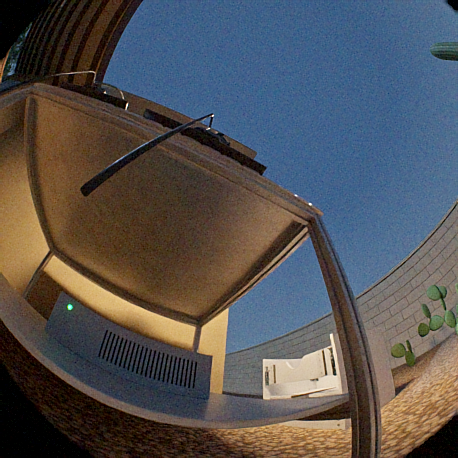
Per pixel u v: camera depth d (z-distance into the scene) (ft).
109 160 1.388
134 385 0.554
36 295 1.627
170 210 1.728
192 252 2.081
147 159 1.409
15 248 1.621
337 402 0.447
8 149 2.061
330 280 1.114
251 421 0.318
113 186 1.559
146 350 0.908
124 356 0.774
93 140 1.248
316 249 1.384
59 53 3.011
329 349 1.911
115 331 0.873
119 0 2.357
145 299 3.036
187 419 0.258
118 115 1.110
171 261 2.208
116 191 1.595
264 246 1.992
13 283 1.158
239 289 2.353
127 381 0.589
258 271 2.113
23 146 2.906
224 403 0.693
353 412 0.377
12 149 2.292
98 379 0.300
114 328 0.885
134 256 2.206
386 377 1.451
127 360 0.765
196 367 0.998
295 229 1.801
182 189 1.589
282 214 1.735
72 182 1.502
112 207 1.717
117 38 4.192
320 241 1.382
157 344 0.993
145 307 3.047
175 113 8.376
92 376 0.290
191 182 1.548
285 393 2.484
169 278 2.460
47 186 1.505
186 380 0.876
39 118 0.914
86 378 0.224
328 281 1.114
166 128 1.281
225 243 1.975
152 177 1.514
